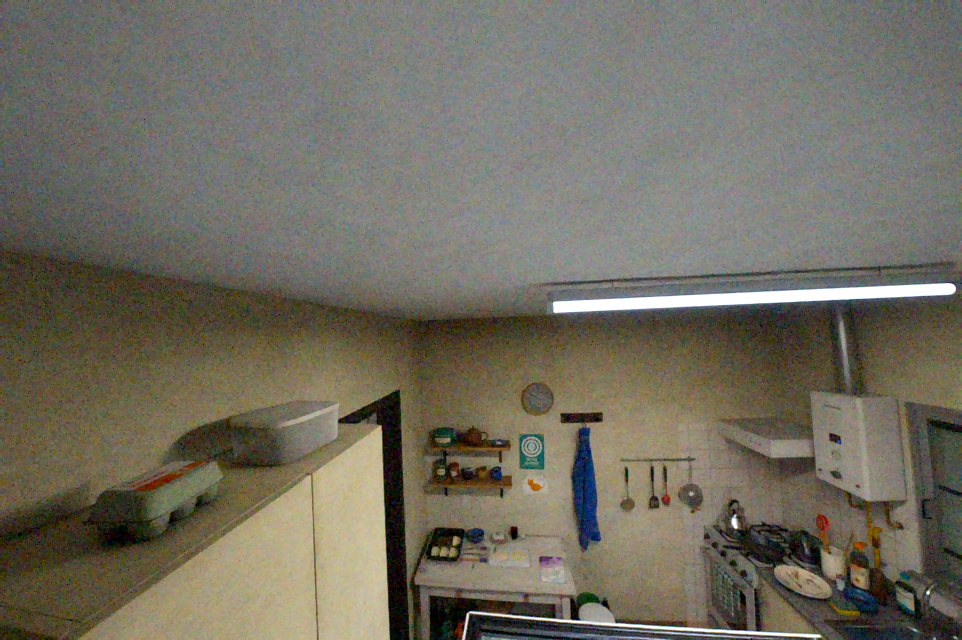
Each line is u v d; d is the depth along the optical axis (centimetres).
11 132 20.3
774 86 19.3
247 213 37.0
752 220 45.1
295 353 113.7
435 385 280.0
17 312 45.4
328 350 135.8
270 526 53.8
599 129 24.0
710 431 244.9
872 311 168.2
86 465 52.7
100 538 43.2
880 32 15.4
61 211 32.9
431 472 274.8
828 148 26.3
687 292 92.0
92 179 27.0
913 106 20.9
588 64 17.8
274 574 53.7
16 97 17.4
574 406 262.1
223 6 13.6
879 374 165.7
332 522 73.1
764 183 33.2
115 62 15.8
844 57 17.0
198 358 75.8
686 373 251.3
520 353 271.6
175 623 36.7
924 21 14.7
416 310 180.0
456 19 14.9
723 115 22.2
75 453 51.3
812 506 207.3
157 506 43.4
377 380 186.0
